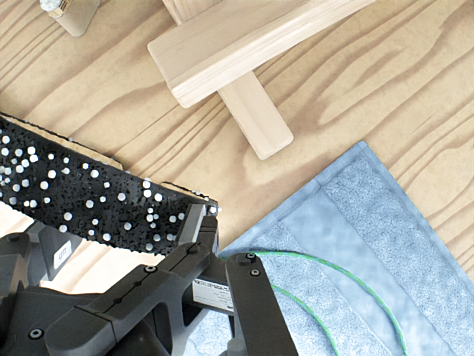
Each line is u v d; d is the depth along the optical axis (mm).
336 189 305
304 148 309
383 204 308
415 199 315
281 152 307
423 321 303
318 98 313
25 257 120
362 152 310
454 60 329
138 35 302
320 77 315
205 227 164
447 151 322
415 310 303
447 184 319
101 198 148
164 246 171
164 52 220
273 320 104
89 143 291
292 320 292
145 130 297
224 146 302
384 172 310
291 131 309
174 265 126
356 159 309
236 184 301
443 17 332
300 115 311
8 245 124
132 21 302
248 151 304
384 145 316
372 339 297
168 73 216
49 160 142
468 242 317
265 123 285
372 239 304
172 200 169
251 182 302
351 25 322
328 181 305
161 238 168
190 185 297
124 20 302
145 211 160
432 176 318
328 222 302
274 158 306
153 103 299
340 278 299
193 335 284
